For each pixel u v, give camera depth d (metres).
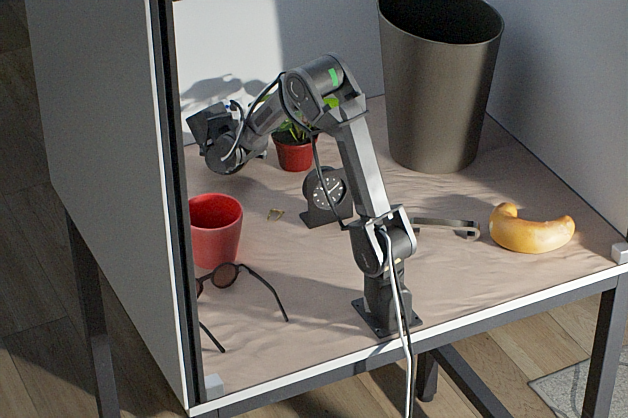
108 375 2.712
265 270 2.212
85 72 1.882
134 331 3.443
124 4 1.581
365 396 3.271
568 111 2.323
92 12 1.738
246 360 2.049
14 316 3.486
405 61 2.265
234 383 2.011
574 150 2.350
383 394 3.276
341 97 1.991
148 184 1.744
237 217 2.202
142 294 1.984
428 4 2.389
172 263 1.778
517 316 2.207
